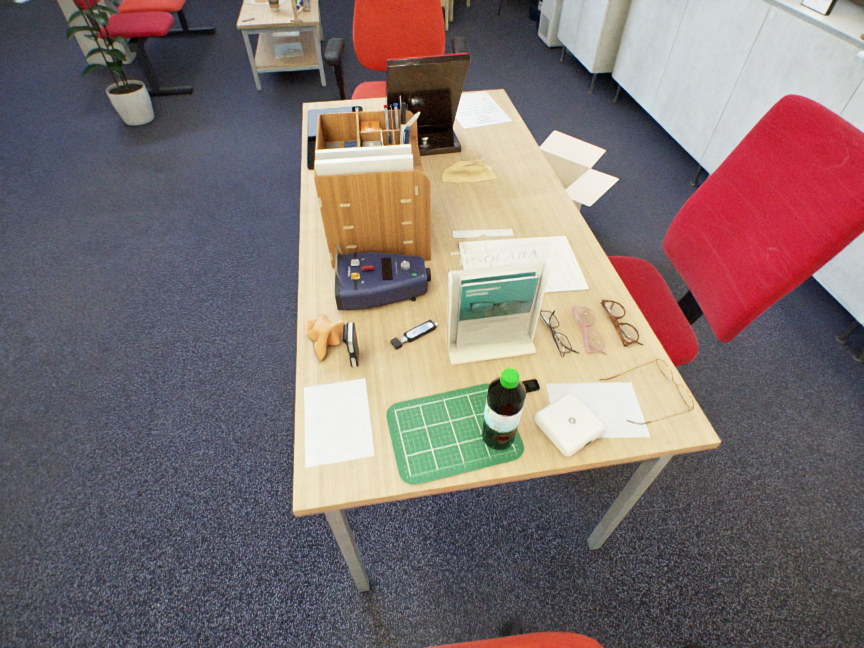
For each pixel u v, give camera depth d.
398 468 0.884
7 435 1.742
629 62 3.213
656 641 1.328
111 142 3.143
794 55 2.025
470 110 1.842
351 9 4.958
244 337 2.049
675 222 1.573
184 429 1.759
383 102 1.888
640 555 1.475
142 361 1.964
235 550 1.484
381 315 1.139
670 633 1.341
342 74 2.241
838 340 2.035
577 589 1.413
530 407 0.973
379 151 1.085
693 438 0.928
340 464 0.892
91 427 1.764
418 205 1.138
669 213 2.637
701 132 2.625
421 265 1.163
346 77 3.831
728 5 2.337
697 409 0.971
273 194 2.753
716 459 1.684
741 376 1.918
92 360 1.967
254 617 1.365
